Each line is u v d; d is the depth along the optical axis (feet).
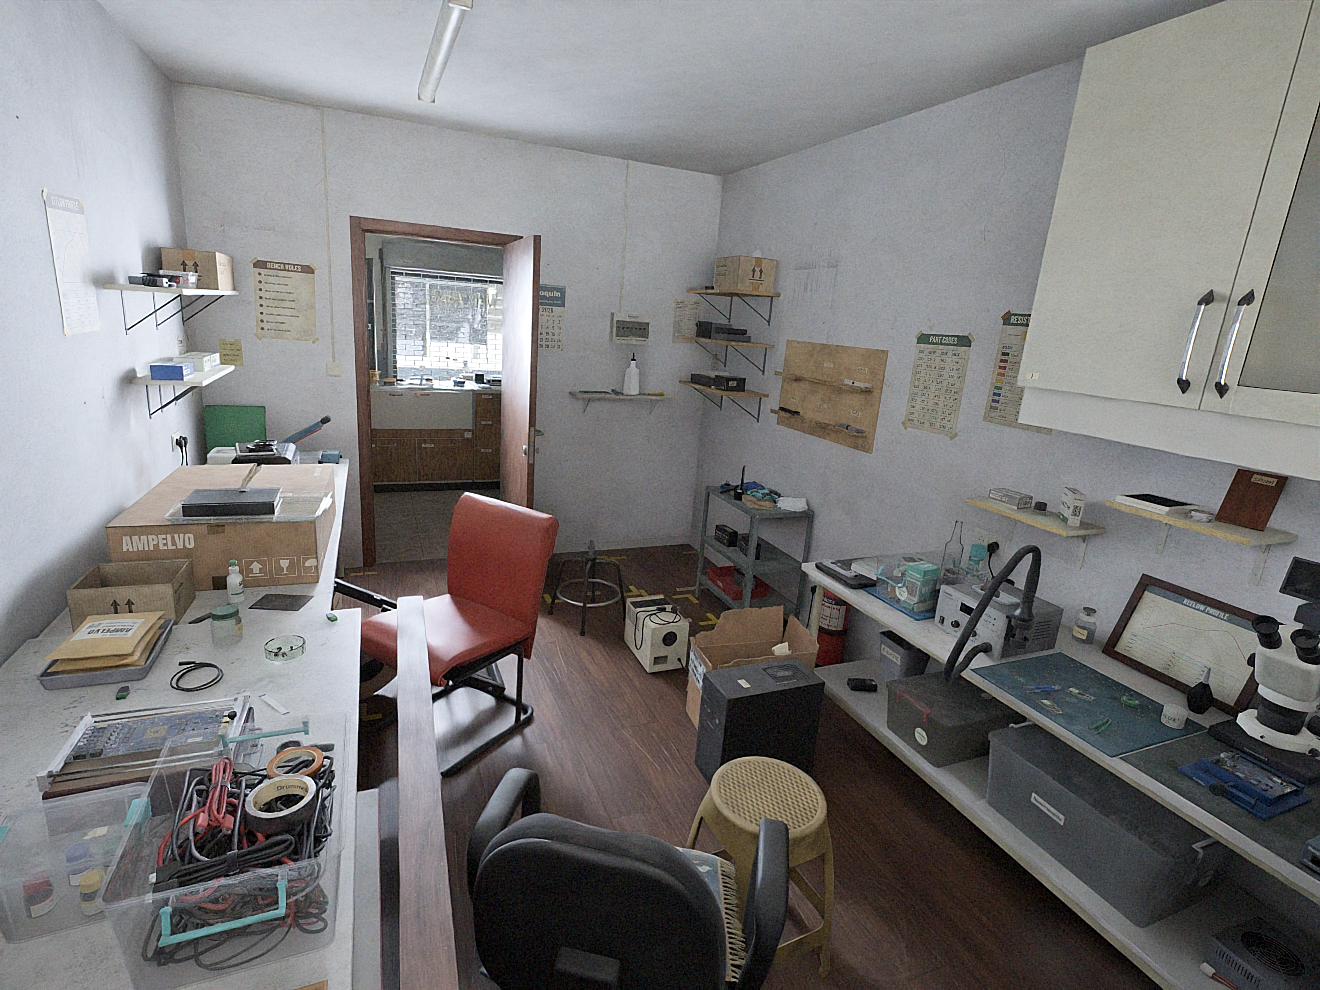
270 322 12.150
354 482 13.429
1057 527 7.111
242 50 9.145
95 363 7.441
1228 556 6.212
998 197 8.354
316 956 3.165
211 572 6.940
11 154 5.816
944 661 6.887
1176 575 6.621
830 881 5.640
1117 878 5.803
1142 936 5.425
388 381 18.965
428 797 4.005
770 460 13.348
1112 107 6.015
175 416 10.387
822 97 9.246
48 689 4.993
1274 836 4.452
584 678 10.316
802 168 12.079
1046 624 6.759
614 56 8.346
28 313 6.016
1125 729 5.576
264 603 6.775
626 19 7.274
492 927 3.542
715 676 8.079
